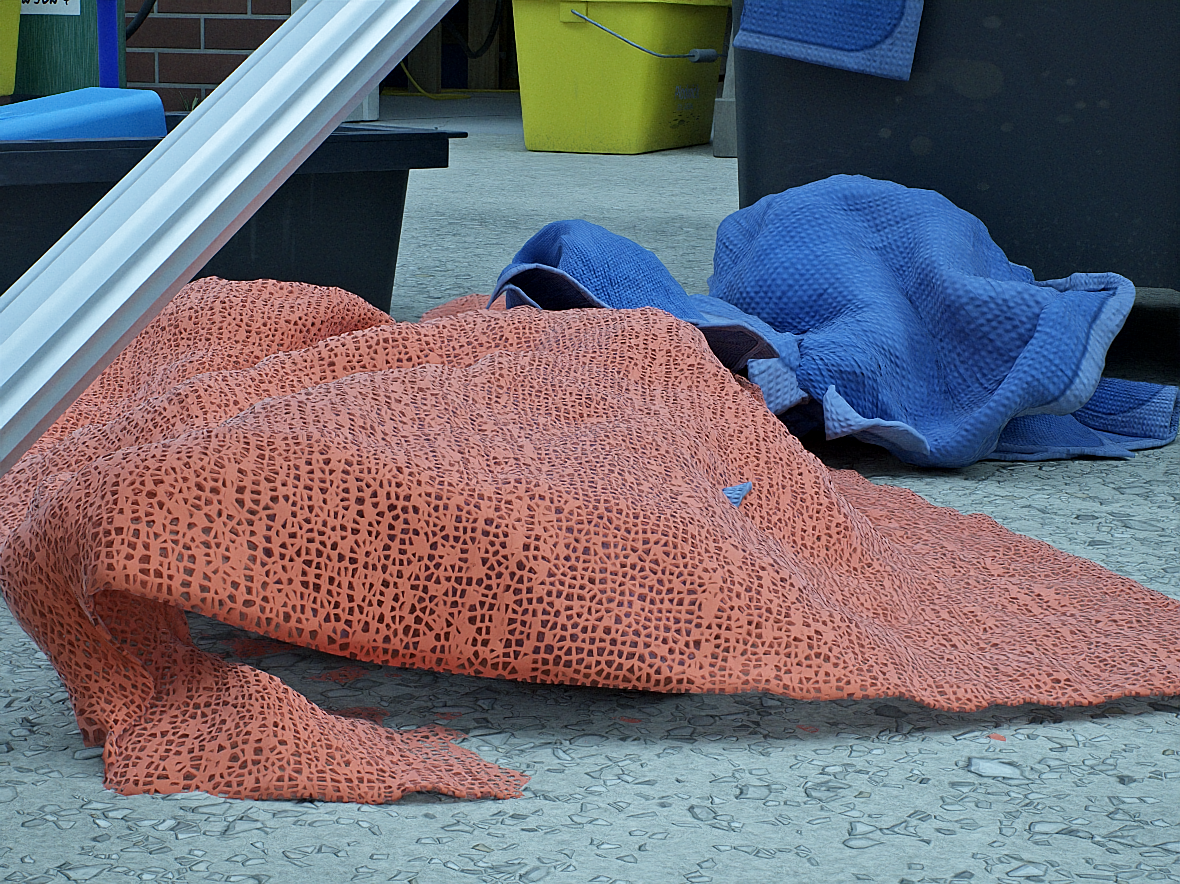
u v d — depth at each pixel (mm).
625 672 557
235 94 550
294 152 555
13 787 522
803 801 524
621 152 3236
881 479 906
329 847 488
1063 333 900
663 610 569
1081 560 739
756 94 1161
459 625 562
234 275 1238
